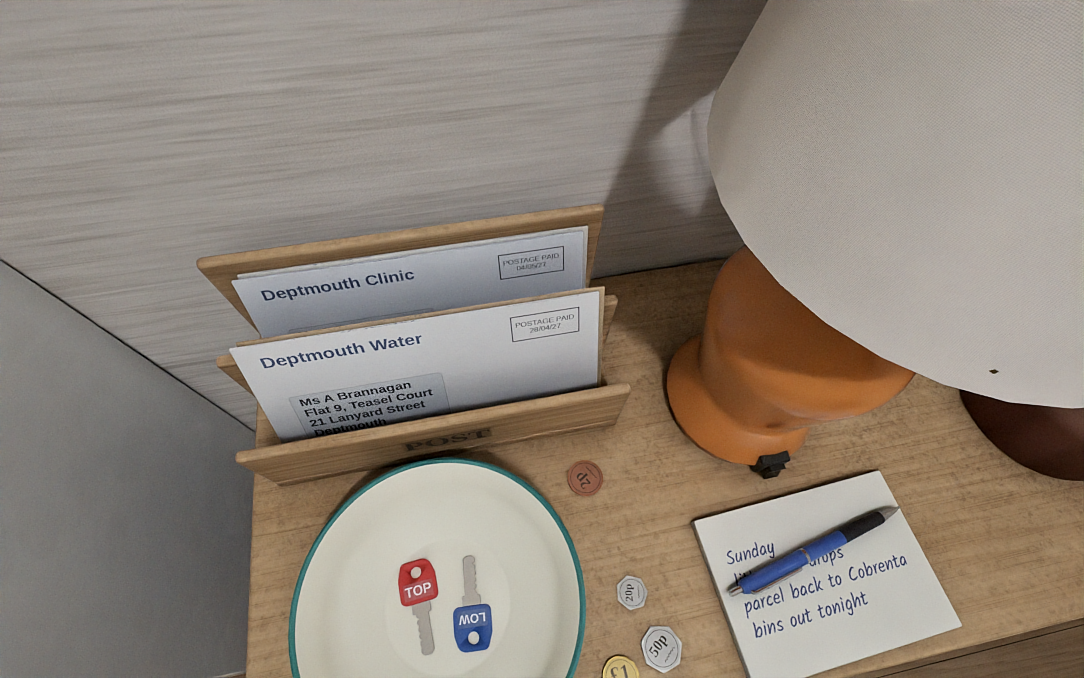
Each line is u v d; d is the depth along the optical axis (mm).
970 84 117
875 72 133
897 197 140
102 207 310
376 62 265
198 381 508
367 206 350
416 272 346
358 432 333
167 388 474
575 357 364
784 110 162
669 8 270
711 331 313
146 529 416
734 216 191
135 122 268
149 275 367
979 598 364
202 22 234
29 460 322
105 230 325
